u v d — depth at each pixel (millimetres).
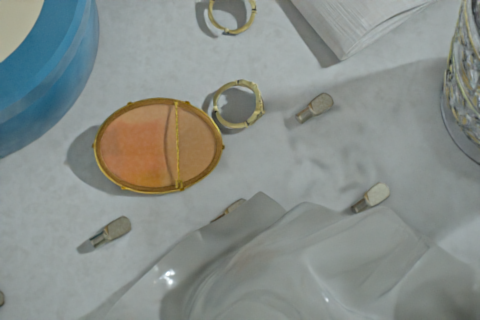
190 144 389
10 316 369
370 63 411
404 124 401
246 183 390
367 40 407
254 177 391
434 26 418
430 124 401
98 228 382
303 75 408
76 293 372
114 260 377
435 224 386
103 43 412
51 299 371
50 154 393
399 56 413
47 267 376
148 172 387
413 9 413
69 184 389
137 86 405
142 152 388
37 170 390
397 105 404
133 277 375
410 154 396
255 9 413
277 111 402
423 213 387
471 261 380
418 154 396
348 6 407
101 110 401
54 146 394
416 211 387
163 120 389
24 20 358
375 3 406
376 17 402
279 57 411
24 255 377
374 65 411
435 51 414
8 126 365
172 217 384
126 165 386
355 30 403
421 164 395
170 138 390
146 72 407
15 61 352
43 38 355
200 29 415
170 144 390
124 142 387
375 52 413
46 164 391
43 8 360
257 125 400
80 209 385
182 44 413
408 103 405
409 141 398
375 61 412
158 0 420
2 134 369
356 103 404
